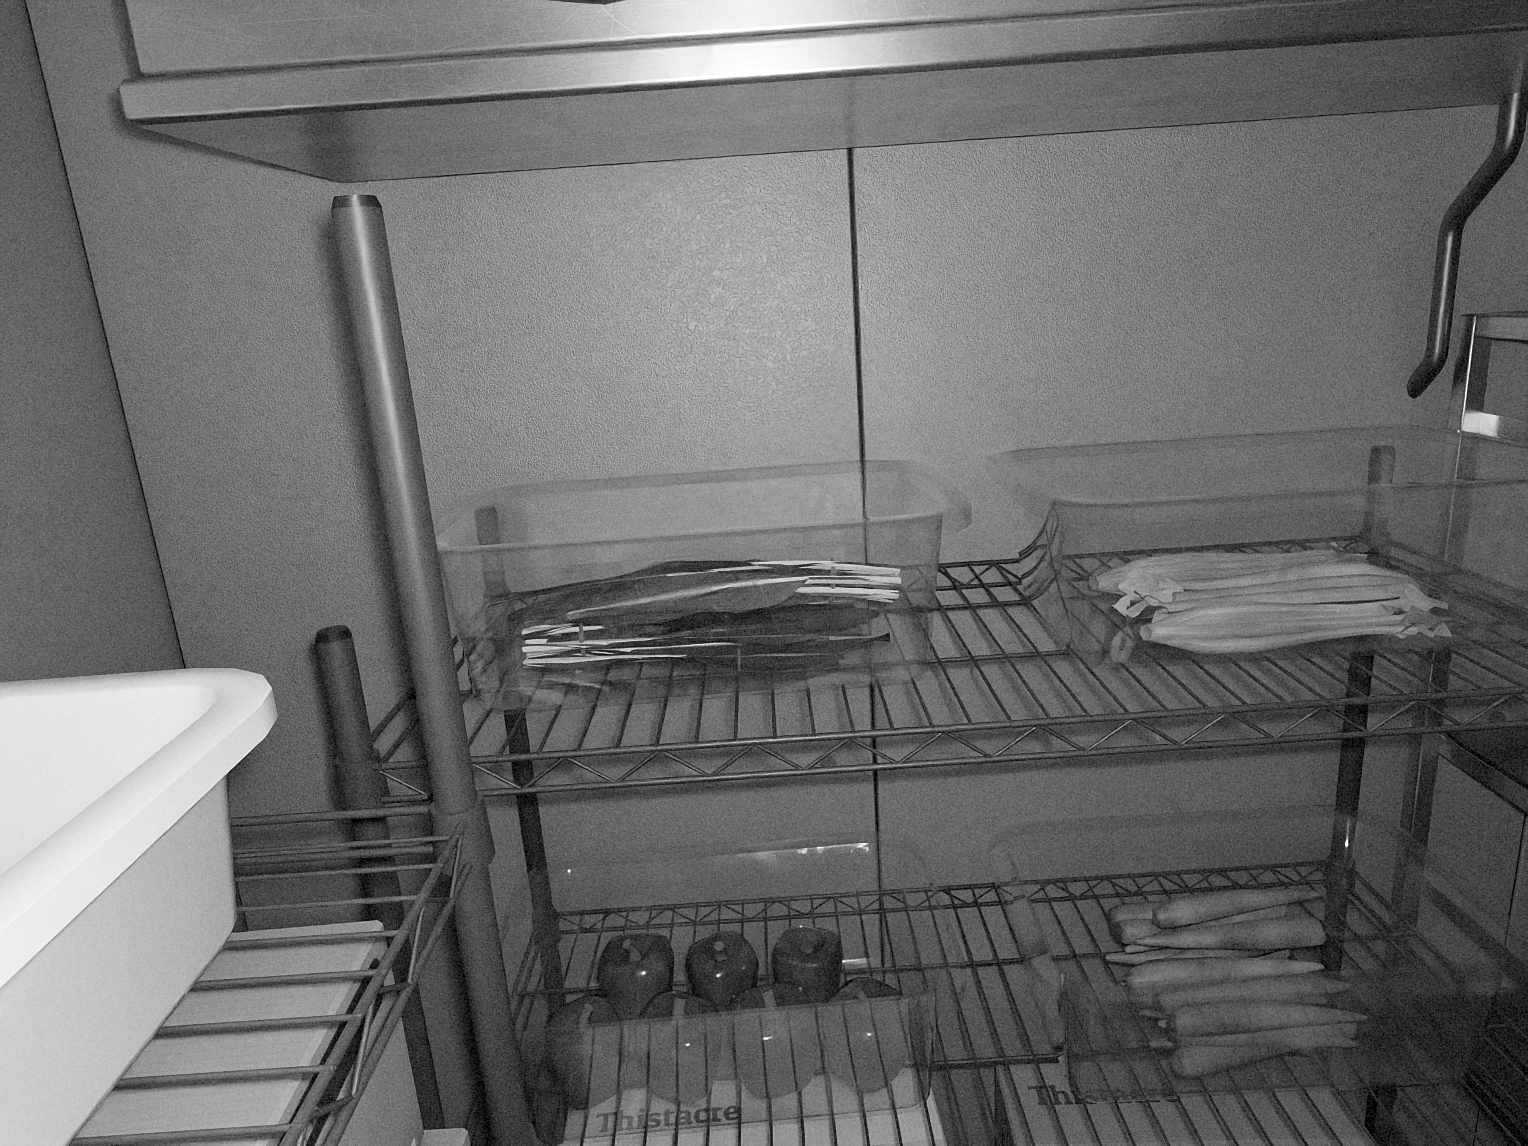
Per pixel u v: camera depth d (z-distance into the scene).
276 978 0.465
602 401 1.144
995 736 1.266
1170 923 1.050
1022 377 1.144
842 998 0.980
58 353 1.044
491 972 0.633
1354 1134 1.125
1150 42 0.659
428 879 0.538
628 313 1.118
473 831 0.604
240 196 1.078
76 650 1.041
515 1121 0.664
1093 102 0.835
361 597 1.202
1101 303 1.123
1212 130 1.076
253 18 0.657
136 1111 0.457
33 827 0.497
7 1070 0.330
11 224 0.990
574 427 1.151
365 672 1.228
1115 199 1.094
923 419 1.155
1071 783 1.285
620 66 0.658
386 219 1.087
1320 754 1.280
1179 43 0.660
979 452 1.167
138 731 0.491
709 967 1.044
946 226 1.098
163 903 0.421
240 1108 0.454
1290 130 1.077
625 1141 1.146
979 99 0.785
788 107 0.763
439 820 0.598
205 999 0.530
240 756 0.434
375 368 0.528
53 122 1.061
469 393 1.139
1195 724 1.266
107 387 1.119
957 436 1.161
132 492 1.151
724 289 1.113
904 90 0.727
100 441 1.101
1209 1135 1.137
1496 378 1.153
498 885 1.312
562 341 1.125
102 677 0.506
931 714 1.256
